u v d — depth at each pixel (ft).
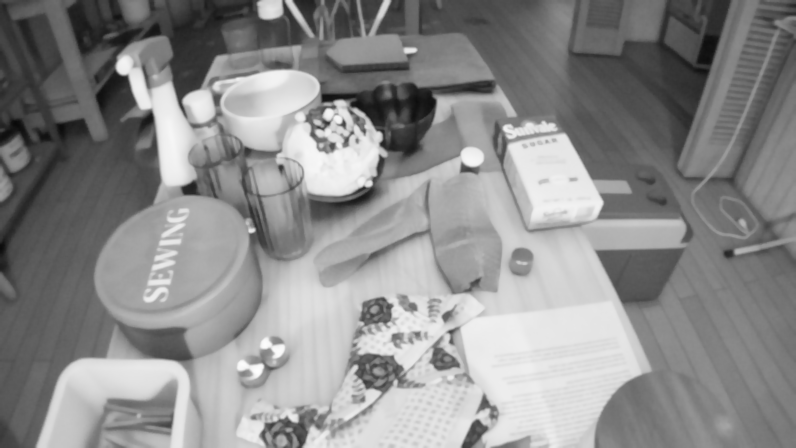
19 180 5.868
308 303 1.574
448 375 1.242
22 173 6.001
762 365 3.917
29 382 3.887
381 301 1.482
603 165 4.371
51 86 7.050
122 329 1.351
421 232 1.815
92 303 4.712
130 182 6.341
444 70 2.649
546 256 1.711
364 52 2.728
